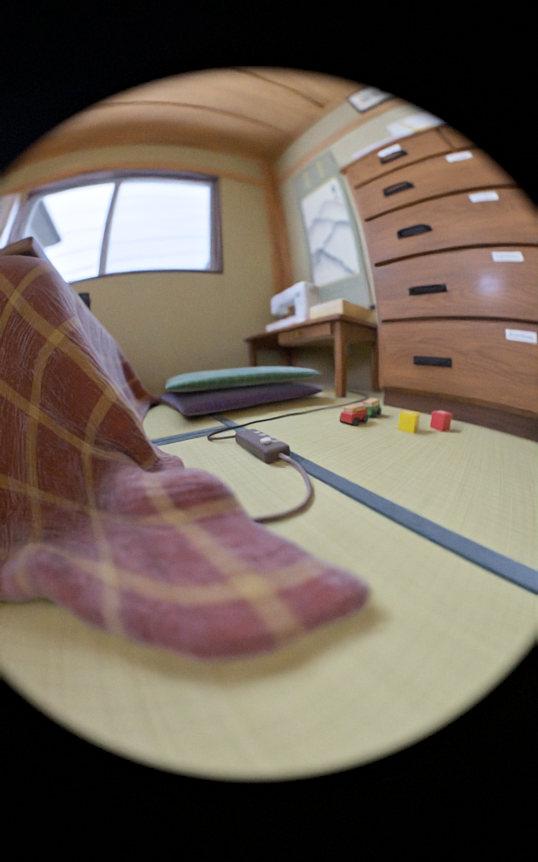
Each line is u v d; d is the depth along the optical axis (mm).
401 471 234
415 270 368
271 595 87
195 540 130
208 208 1048
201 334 1252
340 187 671
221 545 126
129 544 120
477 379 312
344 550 136
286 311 1239
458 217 174
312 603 82
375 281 505
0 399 115
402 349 493
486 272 194
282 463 298
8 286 97
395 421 449
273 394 684
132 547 117
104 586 81
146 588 86
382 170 248
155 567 106
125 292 953
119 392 231
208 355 1307
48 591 60
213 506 155
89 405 196
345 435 388
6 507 101
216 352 1328
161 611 74
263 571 102
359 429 415
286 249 1284
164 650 59
